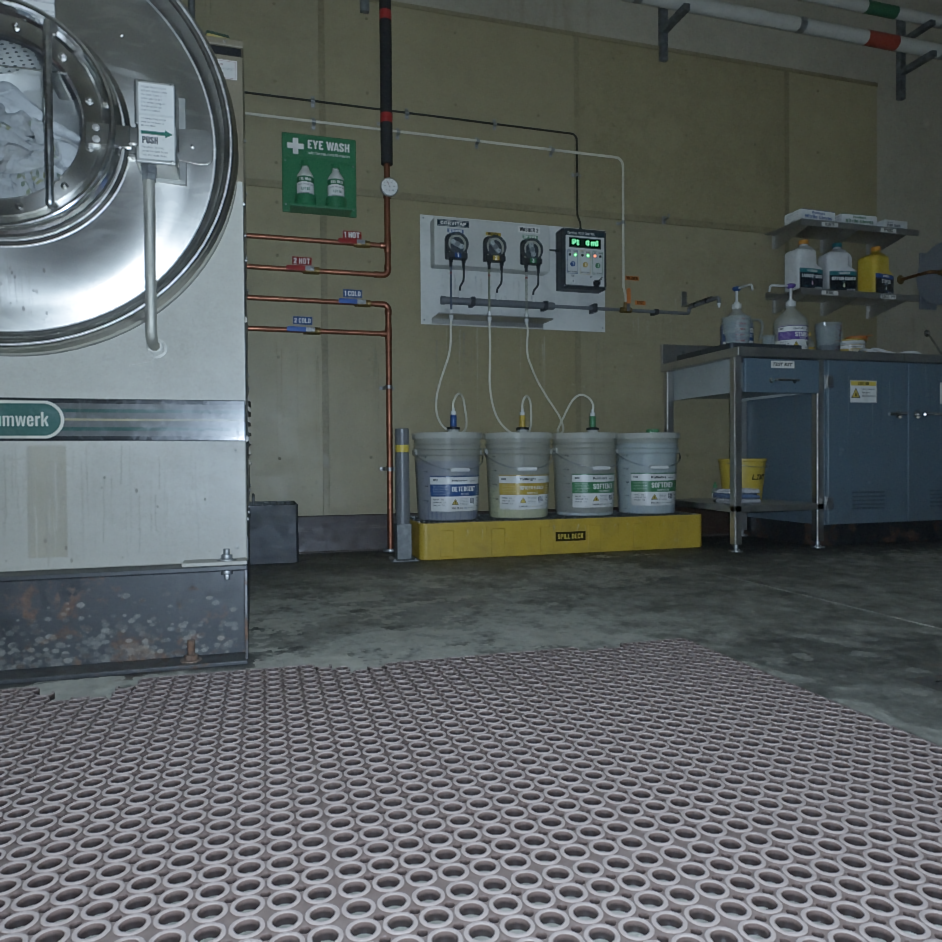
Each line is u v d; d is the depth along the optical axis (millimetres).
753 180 3868
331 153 3239
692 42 3760
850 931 621
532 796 886
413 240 3362
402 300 3351
